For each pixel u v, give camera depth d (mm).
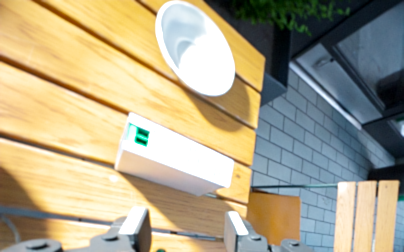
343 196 724
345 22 1117
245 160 387
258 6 659
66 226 237
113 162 261
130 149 199
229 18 721
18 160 211
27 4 207
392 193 681
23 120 211
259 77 393
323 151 1700
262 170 1304
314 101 1581
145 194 286
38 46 214
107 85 251
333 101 1732
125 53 265
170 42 282
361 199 708
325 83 1562
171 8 267
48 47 218
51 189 228
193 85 289
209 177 247
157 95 286
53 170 227
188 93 313
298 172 1522
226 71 329
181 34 291
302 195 1570
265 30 823
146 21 272
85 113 241
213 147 345
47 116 222
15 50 204
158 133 212
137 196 280
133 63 266
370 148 2237
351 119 1938
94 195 251
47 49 218
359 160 2099
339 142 1842
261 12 692
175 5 268
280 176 1408
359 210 711
